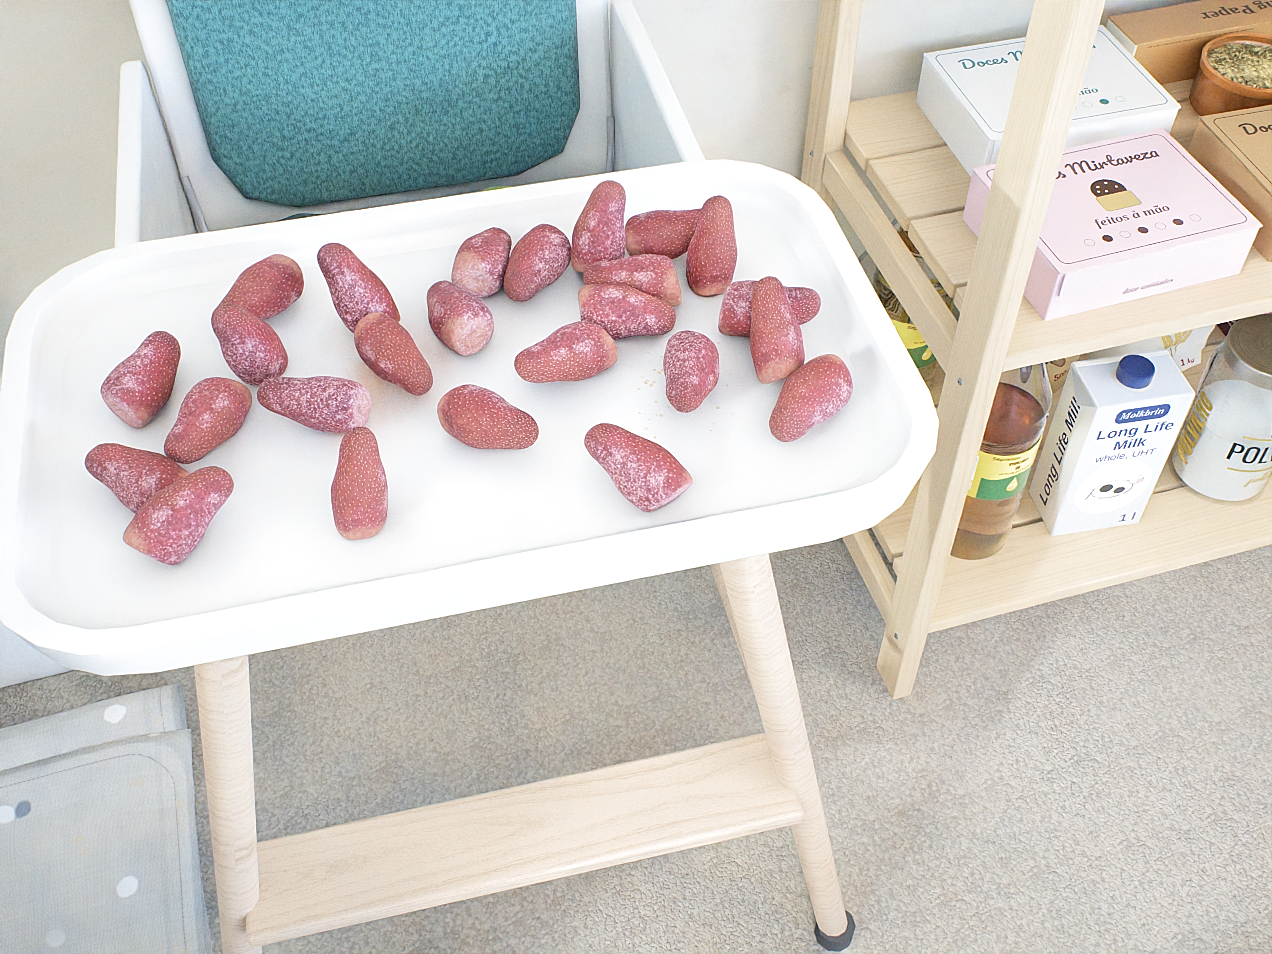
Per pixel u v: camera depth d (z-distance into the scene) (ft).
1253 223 3.279
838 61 3.645
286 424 2.054
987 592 4.111
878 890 3.887
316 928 3.082
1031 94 2.701
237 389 2.010
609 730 4.244
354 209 3.220
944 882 3.902
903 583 3.989
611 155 3.153
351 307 2.113
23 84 3.234
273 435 2.039
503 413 1.952
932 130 3.820
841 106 3.760
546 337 2.072
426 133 3.065
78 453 2.016
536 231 2.243
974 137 3.603
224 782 2.812
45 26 3.148
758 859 3.953
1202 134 3.586
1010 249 2.924
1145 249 3.215
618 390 2.099
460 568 1.802
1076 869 3.927
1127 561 4.188
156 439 2.034
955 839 3.992
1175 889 3.885
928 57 3.783
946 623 4.058
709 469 1.988
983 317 3.115
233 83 2.863
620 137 3.173
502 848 3.192
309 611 1.756
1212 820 4.028
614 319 2.116
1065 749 4.191
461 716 4.281
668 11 3.595
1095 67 3.745
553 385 2.107
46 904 3.845
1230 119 3.574
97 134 3.383
